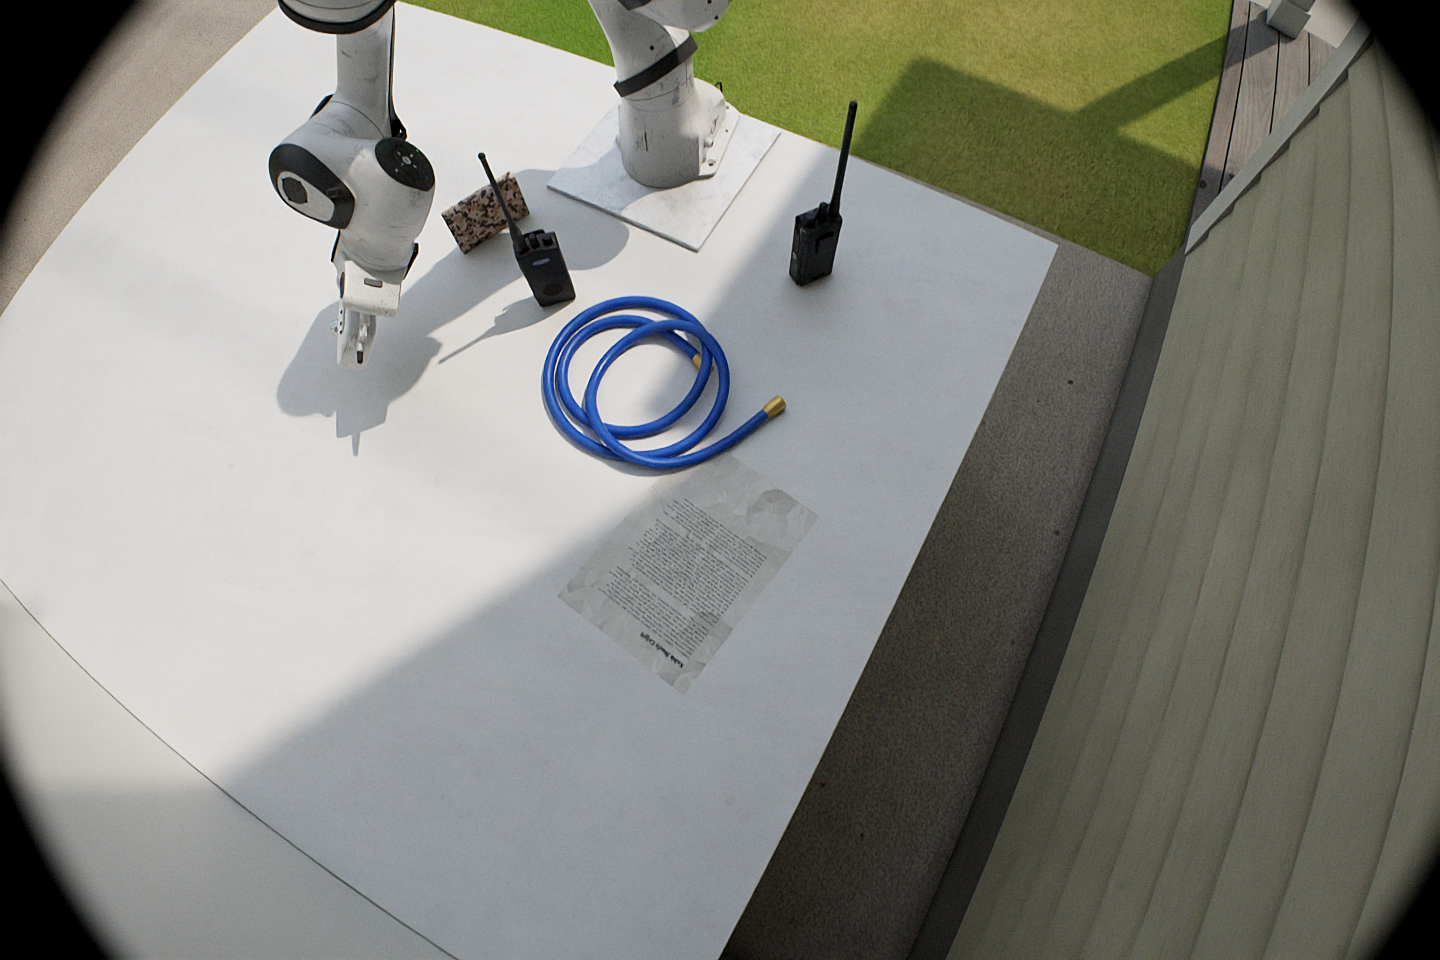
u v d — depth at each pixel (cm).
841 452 95.0
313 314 101.9
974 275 104.4
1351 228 94.8
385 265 78.6
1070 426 178.0
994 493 172.0
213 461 94.2
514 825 79.8
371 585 88.8
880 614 88.0
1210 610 95.1
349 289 76.8
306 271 104.5
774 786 81.5
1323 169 110.6
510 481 93.5
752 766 82.2
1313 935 51.6
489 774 81.6
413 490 93.0
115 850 54.7
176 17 237.0
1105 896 85.7
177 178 111.7
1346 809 55.8
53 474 93.5
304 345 100.2
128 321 102.1
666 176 106.5
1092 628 133.4
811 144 112.4
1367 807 53.6
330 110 72.2
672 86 92.0
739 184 108.5
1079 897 92.1
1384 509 67.9
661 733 83.4
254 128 115.0
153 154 114.0
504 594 88.6
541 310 102.0
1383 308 81.5
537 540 90.9
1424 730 50.4
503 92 116.5
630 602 88.3
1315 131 119.9
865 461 94.6
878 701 156.2
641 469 94.1
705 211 106.8
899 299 102.9
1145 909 77.9
